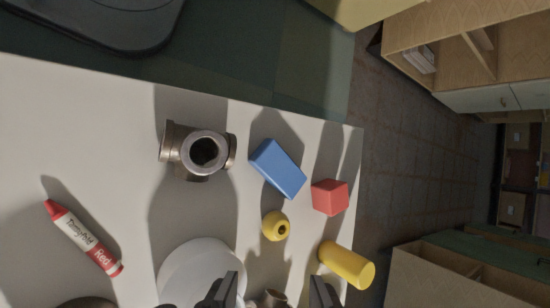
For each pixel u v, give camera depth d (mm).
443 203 2018
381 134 1352
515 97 1308
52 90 184
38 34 500
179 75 695
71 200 195
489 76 1234
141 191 228
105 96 207
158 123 235
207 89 748
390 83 1392
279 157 299
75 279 197
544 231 2778
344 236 419
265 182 314
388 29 1127
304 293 367
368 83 1258
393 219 1485
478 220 2846
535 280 1005
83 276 201
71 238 186
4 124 167
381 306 1470
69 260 194
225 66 779
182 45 696
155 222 237
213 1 743
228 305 112
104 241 210
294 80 953
